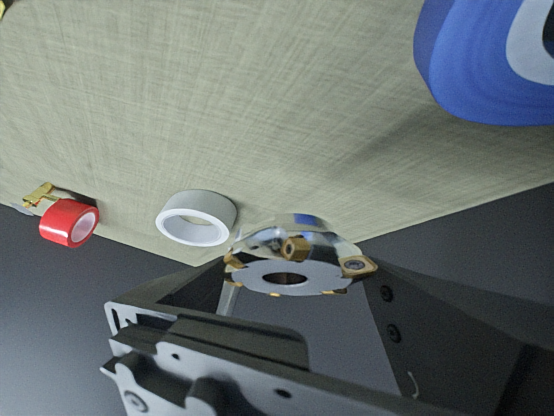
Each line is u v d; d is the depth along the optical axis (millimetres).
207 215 211
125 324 69
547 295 103
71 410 341
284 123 139
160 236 398
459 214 155
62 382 359
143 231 402
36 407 339
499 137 111
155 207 301
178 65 128
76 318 415
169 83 140
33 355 375
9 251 476
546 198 120
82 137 215
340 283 83
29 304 420
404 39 91
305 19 95
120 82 150
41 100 188
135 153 212
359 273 73
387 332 70
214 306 107
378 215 185
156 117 166
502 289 117
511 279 116
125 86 151
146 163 220
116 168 245
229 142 166
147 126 177
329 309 214
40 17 129
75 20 124
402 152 133
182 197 231
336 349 186
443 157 128
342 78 110
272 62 113
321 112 127
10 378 355
